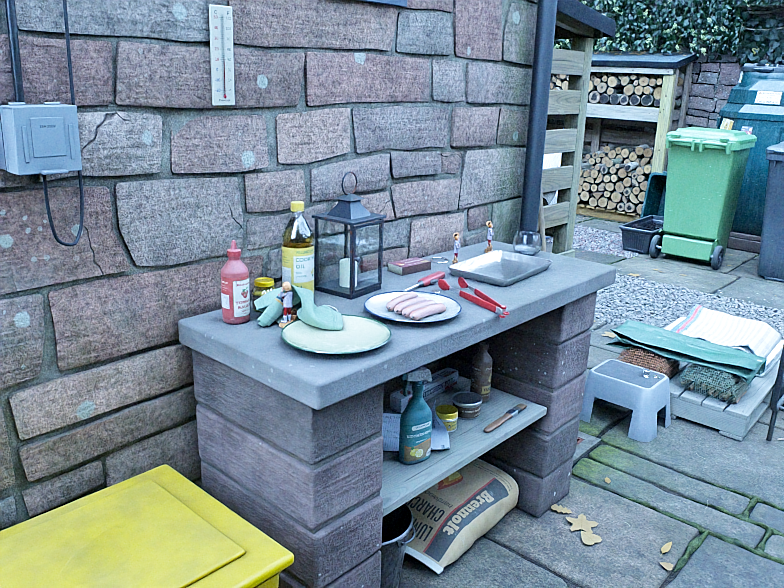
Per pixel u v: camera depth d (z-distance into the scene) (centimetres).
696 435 297.8
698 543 226.0
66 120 127.0
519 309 184.5
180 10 150.1
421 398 185.3
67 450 152.8
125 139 147.2
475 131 237.9
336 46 185.2
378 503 163.9
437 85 218.9
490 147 249.6
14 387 142.2
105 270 150.3
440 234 236.7
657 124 703.0
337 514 154.8
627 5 727.4
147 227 155.9
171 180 157.6
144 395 164.6
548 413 226.1
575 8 276.1
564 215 320.2
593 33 303.8
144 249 156.7
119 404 160.2
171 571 127.7
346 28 186.1
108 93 142.4
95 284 150.1
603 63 723.7
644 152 742.8
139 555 131.6
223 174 168.9
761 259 545.3
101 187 145.1
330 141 191.3
